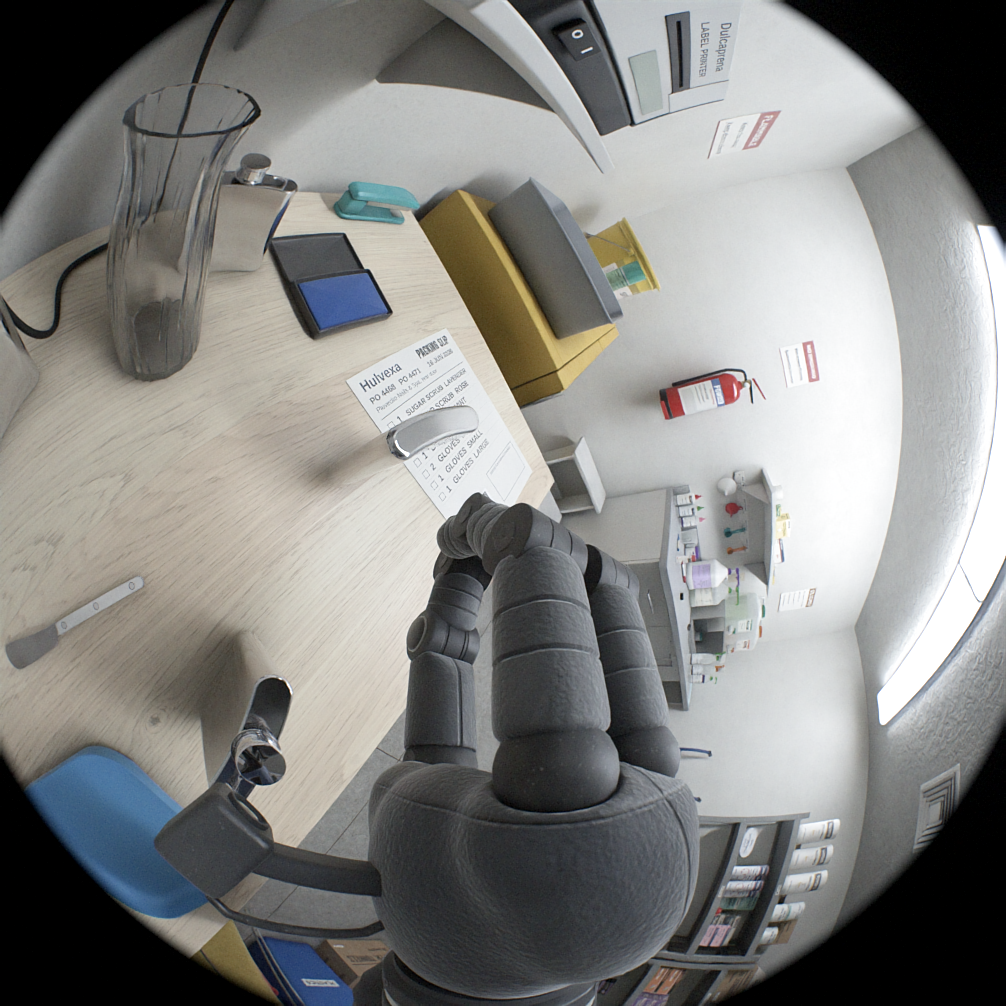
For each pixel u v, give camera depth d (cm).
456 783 5.1
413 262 39.3
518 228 47.9
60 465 7.3
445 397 40.1
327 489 26.3
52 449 6.6
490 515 10.9
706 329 112.9
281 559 21.8
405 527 32.3
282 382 23.8
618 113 9.0
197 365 17.3
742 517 148.5
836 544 119.1
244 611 18.3
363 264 32.1
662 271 108.3
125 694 8.2
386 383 33.1
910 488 66.1
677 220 90.8
